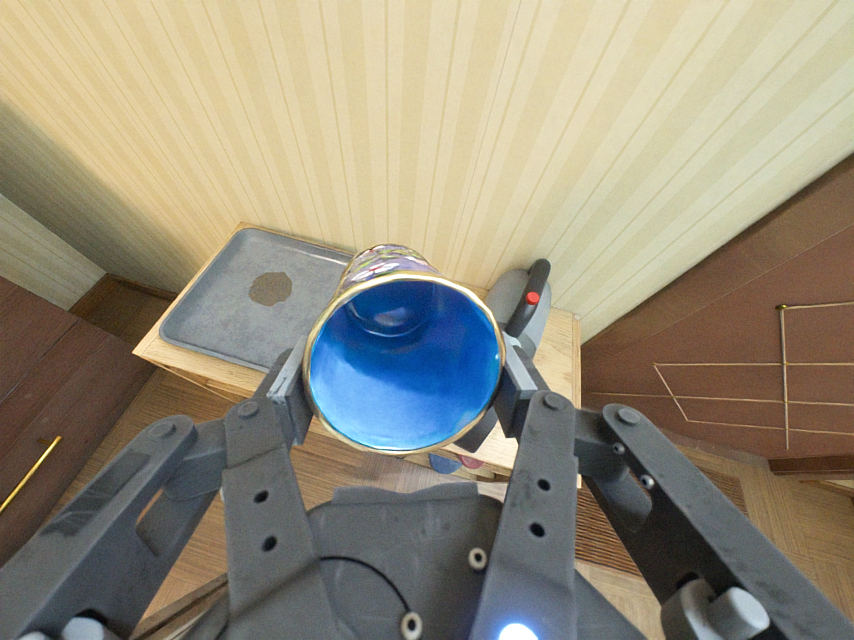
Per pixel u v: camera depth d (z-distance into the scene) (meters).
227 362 0.447
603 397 0.917
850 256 0.362
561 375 0.491
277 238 0.546
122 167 0.541
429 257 0.533
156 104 0.408
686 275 0.410
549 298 0.457
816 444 0.813
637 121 0.284
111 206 0.667
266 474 0.057
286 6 0.279
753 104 0.251
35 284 0.874
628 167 0.321
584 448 0.079
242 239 0.546
